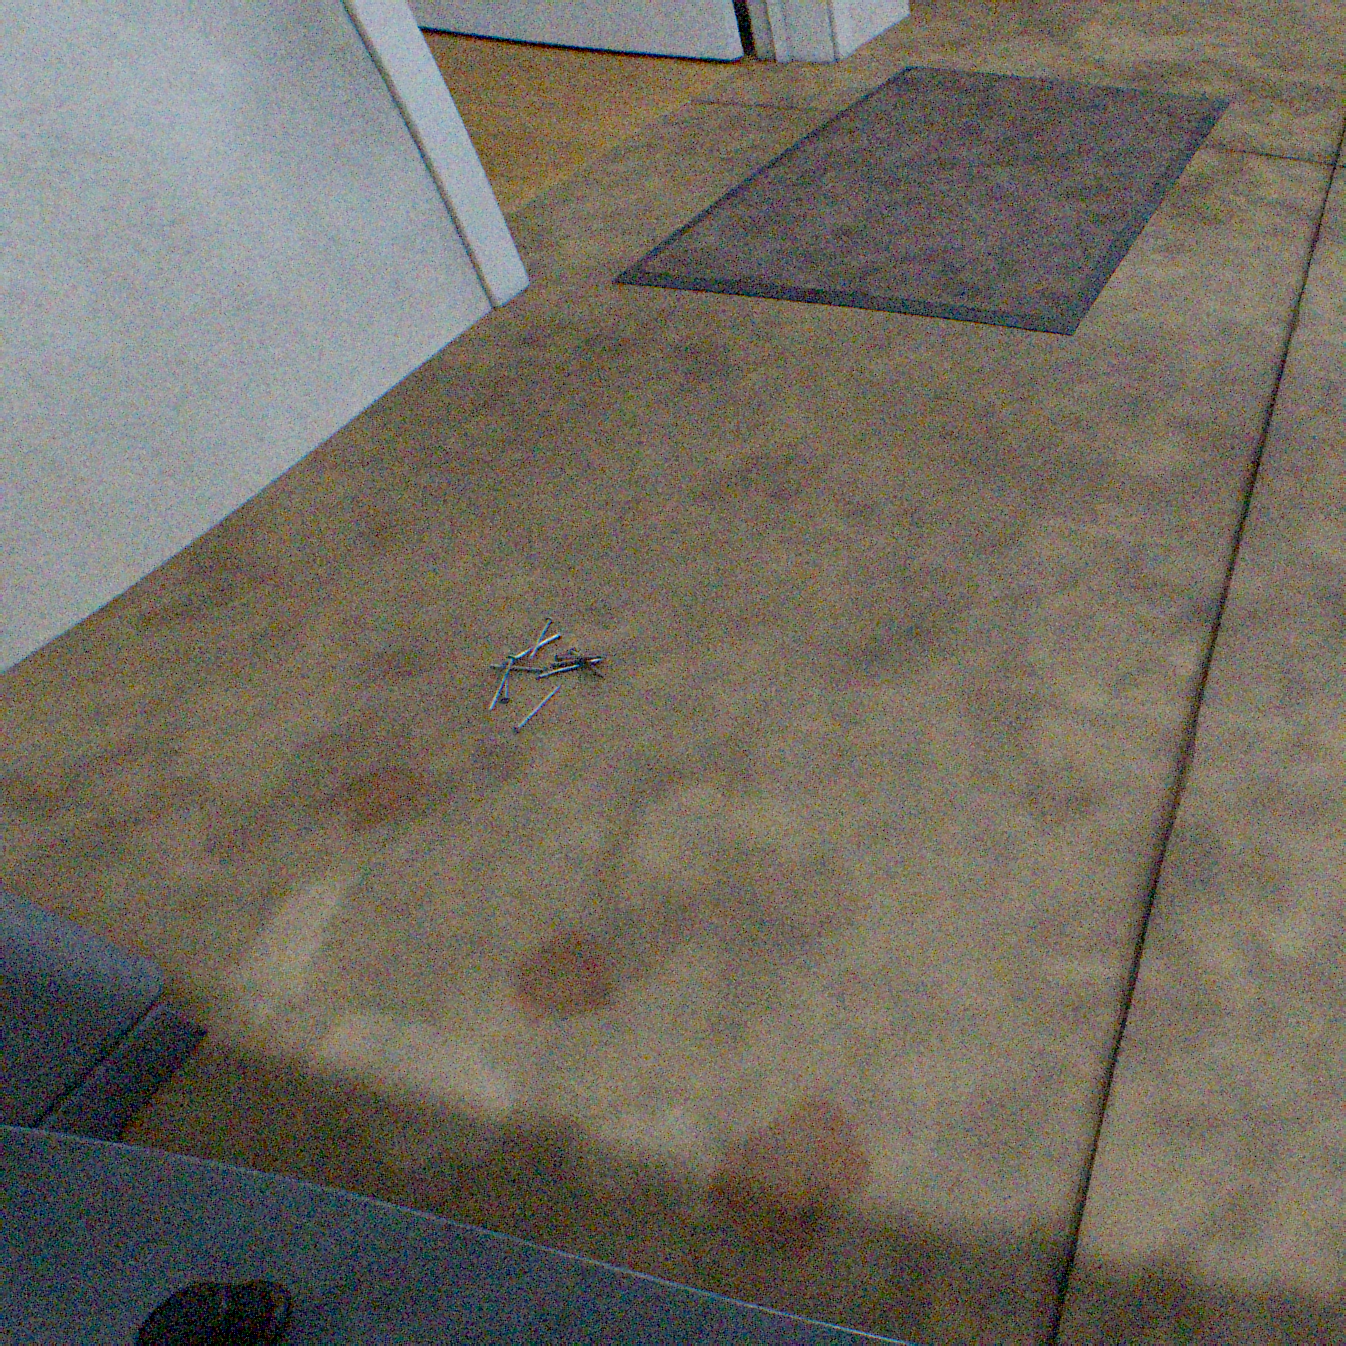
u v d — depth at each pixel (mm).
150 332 738
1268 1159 588
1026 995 635
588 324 1065
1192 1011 641
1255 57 1874
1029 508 922
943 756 741
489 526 843
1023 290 1163
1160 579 880
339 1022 557
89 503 719
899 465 944
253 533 808
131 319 725
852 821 698
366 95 869
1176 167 1453
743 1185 539
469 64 1576
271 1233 329
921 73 1650
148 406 745
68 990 469
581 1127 544
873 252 1200
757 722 741
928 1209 547
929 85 1611
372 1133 521
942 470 945
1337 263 1299
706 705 745
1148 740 770
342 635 747
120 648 713
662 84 1569
